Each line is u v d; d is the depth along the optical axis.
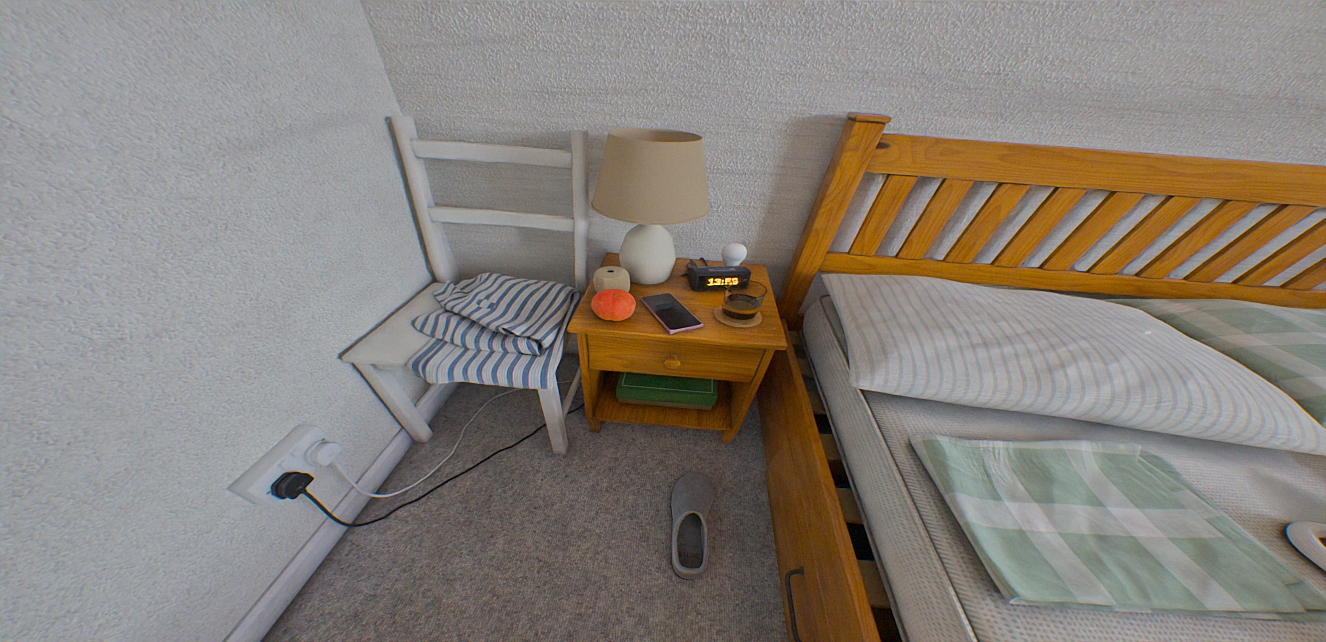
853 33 0.732
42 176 0.411
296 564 0.771
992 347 0.674
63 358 0.443
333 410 0.822
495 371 0.781
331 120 0.724
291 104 0.650
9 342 0.405
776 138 0.874
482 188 1.010
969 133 0.840
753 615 0.795
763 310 0.889
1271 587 0.459
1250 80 0.742
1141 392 0.615
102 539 0.497
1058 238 1.001
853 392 0.772
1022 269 1.009
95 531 0.490
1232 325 0.815
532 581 0.822
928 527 0.531
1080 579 0.455
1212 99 0.768
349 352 0.813
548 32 0.763
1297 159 0.833
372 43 0.788
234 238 0.595
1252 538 0.518
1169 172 0.816
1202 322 0.838
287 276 0.685
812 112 0.832
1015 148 0.803
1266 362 0.725
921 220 0.934
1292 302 1.024
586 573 0.841
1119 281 1.014
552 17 0.745
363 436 0.918
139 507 0.529
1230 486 0.595
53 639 0.467
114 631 0.522
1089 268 1.008
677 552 0.846
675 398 1.084
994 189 0.879
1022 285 1.044
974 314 0.749
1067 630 0.426
